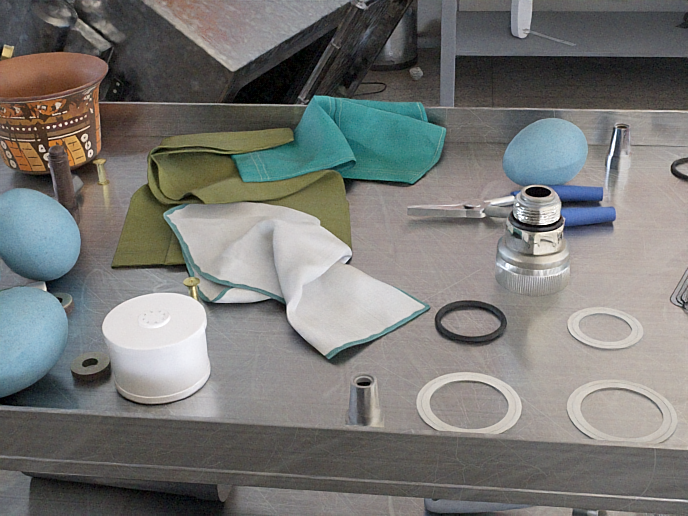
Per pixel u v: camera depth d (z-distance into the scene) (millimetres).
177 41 1696
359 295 676
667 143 903
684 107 3099
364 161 892
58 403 594
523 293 684
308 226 718
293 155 888
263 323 664
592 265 718
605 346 625
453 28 2951
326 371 613
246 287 687
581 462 501
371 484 527
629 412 568
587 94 3230
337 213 794
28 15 1709
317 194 833
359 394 538
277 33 1830
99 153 934
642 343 629
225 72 1684
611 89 3264
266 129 949
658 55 3034
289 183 838
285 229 705
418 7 3655
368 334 644
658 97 3184
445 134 896
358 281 684
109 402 593
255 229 727
